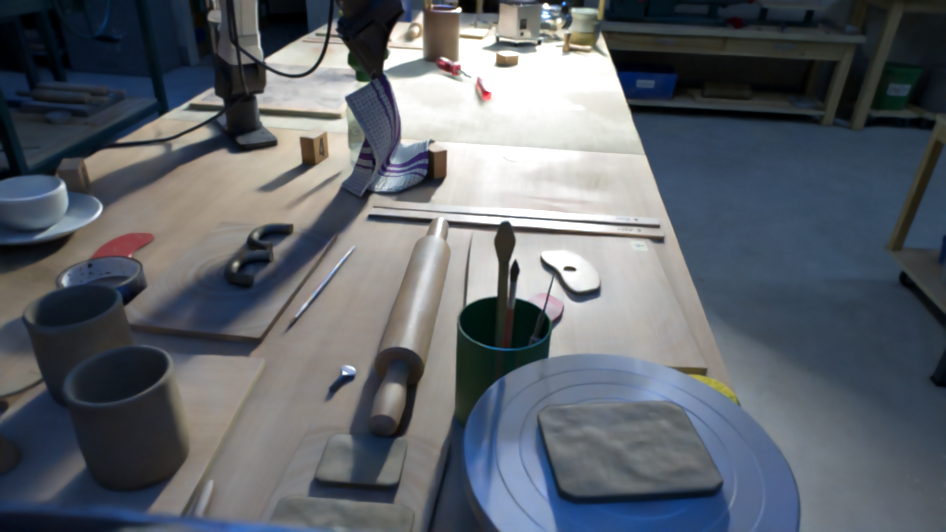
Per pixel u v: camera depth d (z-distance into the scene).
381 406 0.579
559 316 0.758
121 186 1.059
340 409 0.628
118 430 0.493
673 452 0.437
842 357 2.067
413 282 0.744
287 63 1.784
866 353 2.092
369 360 0.695
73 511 0.181
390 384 0.604
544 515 0.396
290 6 6.418
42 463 0.547
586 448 0.436
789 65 4.532
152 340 0.711
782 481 0.429
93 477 0.525
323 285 0.815
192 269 0.827
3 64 3.473
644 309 0.784
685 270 0.897
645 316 0.770
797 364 2.025
